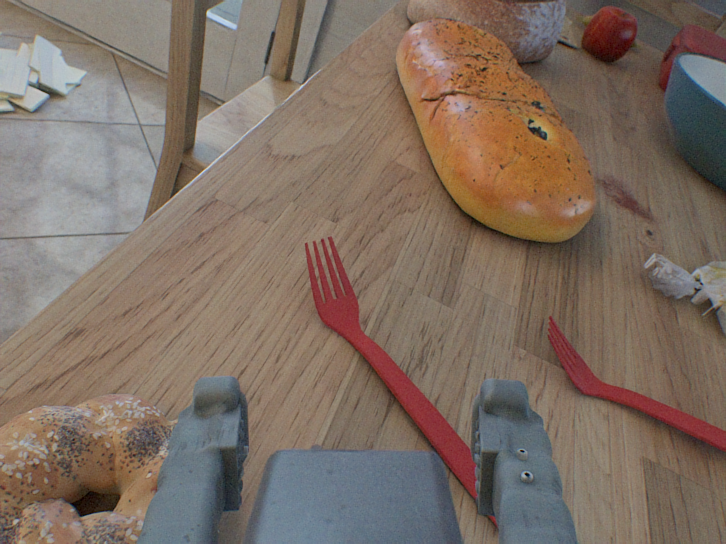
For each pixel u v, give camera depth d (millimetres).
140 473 214
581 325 411
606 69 912
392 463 103
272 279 343
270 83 1182
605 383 369
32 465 201
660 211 594
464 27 602
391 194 451
